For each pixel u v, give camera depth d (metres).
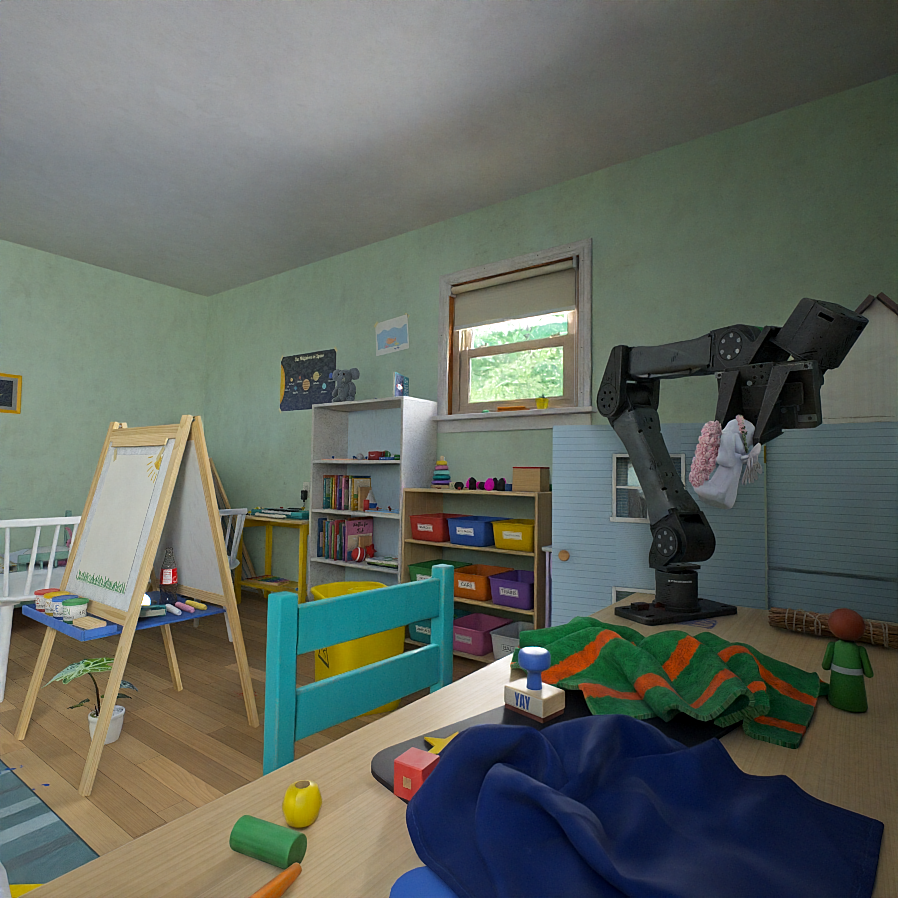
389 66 2.079
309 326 4.039
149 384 4.468
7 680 2.442
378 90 2.211
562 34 1.916
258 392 4.375
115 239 3.686
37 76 2.160
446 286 3.293
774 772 0.403
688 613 0.822
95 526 2.013
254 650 2.898
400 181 2.899
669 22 1.859
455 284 3.266
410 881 0.287
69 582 2.013
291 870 0.285
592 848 0.280
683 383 2.483
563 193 2.875
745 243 2.359
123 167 2.803
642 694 0.488
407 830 0.331
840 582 0.954
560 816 0.294
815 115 2.228
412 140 2.540
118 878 0.289
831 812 0.353
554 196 2.905
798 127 2.261
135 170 2.830
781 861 0.307
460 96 2.239
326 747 0.429
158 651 2.860
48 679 2.460
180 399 4.669
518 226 3.027
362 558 3.258
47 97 2.281
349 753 0.421
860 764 0.416
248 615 3.595
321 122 2.419
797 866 0.304
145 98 2.279
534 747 0.374
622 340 2.657
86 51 2.026
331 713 0.834
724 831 0.331
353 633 0.868
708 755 0.390
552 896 0.272
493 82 2.156
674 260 2.529
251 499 4.370
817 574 0.974
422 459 3.168
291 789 0.335
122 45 1.995
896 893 0.286
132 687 1.932
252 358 4.442
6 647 2.249
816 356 0.643
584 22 1.864
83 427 4.086
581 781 0.347
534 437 2.914
